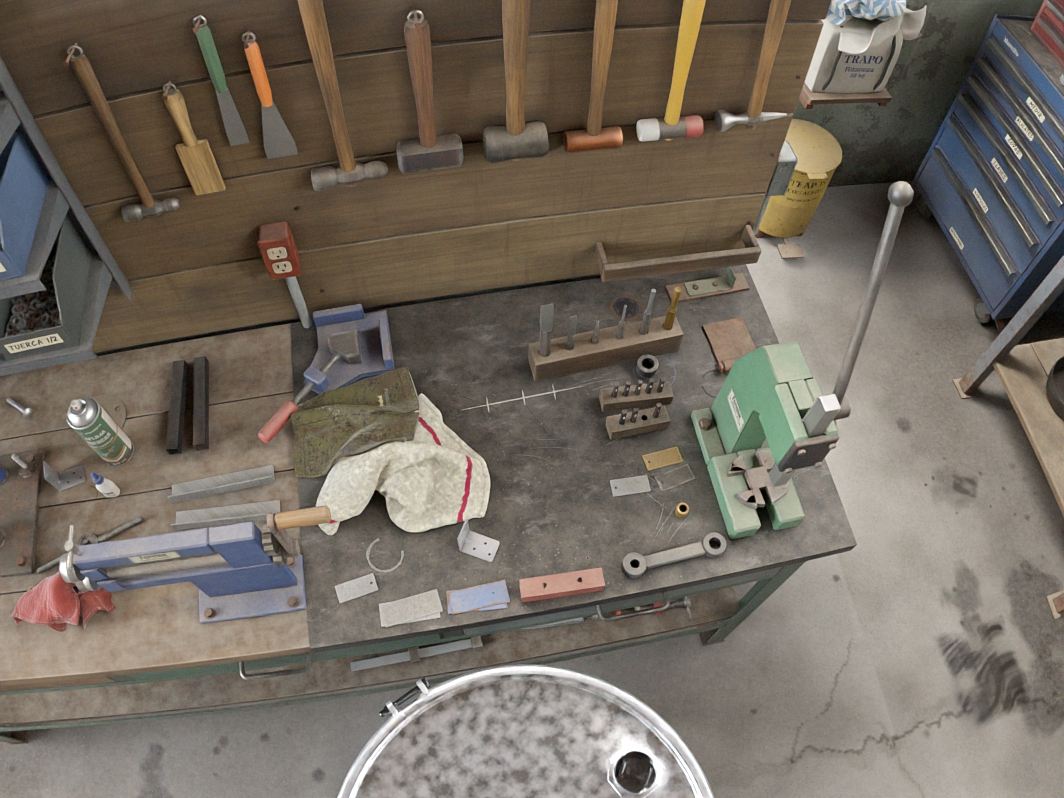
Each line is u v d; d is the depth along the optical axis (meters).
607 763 1.211
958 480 2.399
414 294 1.586
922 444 2.465
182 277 1.396
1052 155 2.084
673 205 1.496
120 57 0.976
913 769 1.951
